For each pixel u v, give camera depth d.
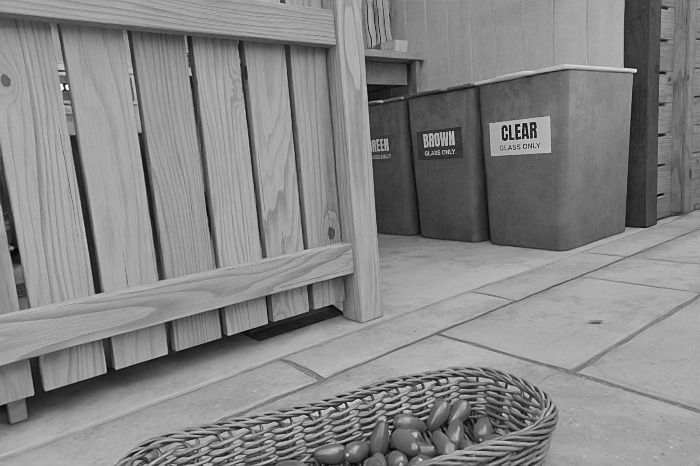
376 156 2.432
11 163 0.794
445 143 2.100
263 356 1.054
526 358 0.956
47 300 0.836
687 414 0.732
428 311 1.263
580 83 1.738
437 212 2.203
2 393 0.808
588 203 1.855
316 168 1.144
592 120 1.813
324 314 1.280
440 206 2.183
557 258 1.707
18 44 0.791
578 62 2.227
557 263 1.648
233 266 1.017
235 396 0.890
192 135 0.964
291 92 1.103
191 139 0.963
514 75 1.763
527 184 1.850
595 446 0.671
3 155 0.788
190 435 0.611
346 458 0.629
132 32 0.889
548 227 1.818
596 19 2.146
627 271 1.492
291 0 1.076
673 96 2.268
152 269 0.935
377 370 0.946
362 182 1.174
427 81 2.878
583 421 0.730
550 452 0.664
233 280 1.000
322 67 1.136
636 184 2.115
